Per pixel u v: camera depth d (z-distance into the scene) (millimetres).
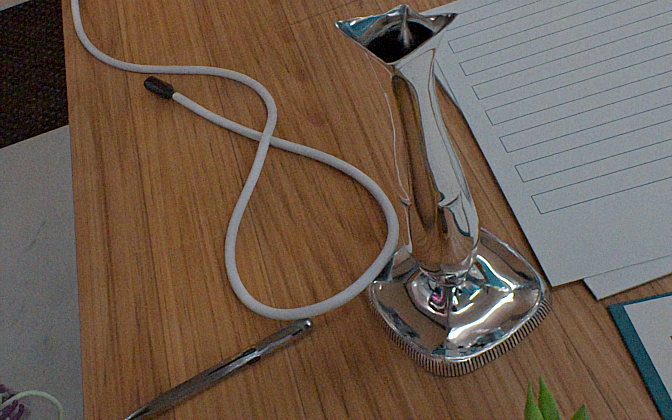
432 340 481
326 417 478
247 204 607
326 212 580
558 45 618
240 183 624
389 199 572
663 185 512
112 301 582
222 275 569
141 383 529
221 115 683
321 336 514
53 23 2649
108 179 670
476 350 469
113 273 599
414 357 484
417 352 479
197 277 574
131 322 565
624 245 492
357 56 683
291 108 664
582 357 459
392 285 512
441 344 476
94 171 681
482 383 465
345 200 582
